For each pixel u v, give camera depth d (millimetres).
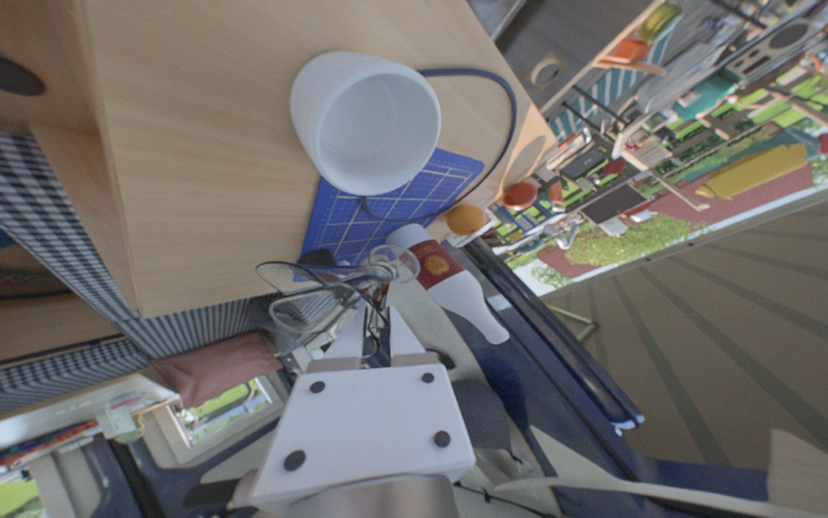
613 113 1285
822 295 906
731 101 1282
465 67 153
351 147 159
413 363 120
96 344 896
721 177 2262
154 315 259
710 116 2386
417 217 346
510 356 534
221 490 72
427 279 334
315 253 286
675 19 236
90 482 1048
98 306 569
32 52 258
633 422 534
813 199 1615
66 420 680
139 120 102
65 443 994
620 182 2570
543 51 263
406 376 100
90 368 864
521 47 273
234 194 160
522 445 550
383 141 169
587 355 611
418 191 274
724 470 397
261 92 113
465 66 152
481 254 703
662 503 389
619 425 550
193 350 1197
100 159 323
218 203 161
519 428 547
